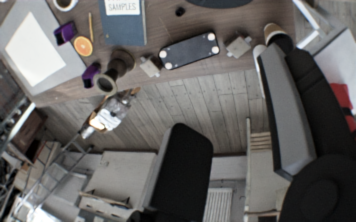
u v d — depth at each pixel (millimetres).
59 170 3370
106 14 468
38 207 2357
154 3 447
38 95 891
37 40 600
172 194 61
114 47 575
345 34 350
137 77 646
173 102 1987
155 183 61
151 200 56
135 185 2402
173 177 65
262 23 415
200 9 434
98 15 499
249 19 418
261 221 1390
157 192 59
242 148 2291
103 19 481
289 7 359
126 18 468
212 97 1820
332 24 401
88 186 2641
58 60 657
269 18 399
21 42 622
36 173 3233
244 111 1846
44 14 509
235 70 539
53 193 2936
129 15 460
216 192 1997
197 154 76
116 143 2921
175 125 78
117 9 452
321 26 1020
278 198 1337
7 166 3714
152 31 510
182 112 2063
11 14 516
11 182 3453
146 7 459
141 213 56
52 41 593
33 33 577
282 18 386
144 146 2769
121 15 464
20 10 500
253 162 2044
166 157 68
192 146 77
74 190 2709
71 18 517
